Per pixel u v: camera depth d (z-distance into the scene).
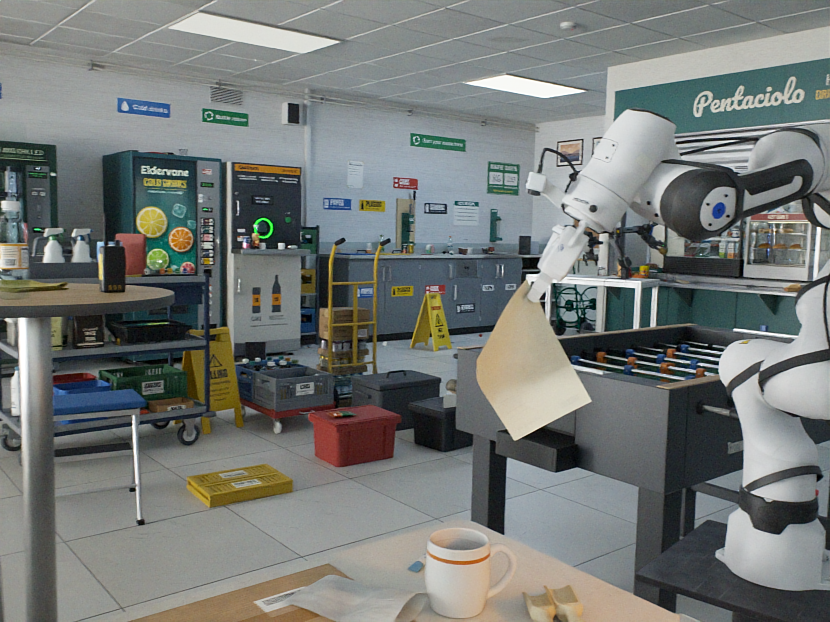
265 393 4.767
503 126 10.072
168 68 7.361
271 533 3.131
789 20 5.326
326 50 6.491
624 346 2.926
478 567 0.971
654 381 1.958
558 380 1.175
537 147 10.537
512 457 2.157
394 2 5.082
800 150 1.173
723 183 1.068
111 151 7.105
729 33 5.688
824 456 4.432
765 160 1.185
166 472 3.874
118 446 3.482
